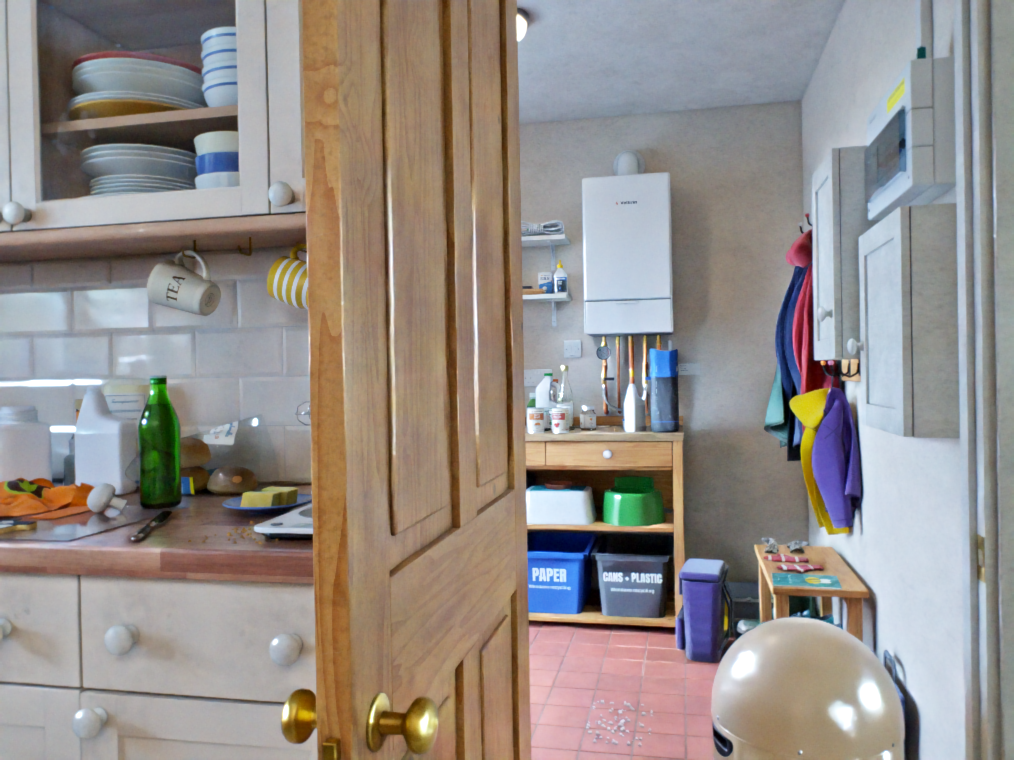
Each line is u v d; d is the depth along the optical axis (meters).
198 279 1.469
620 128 3.936
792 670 1.404
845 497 2.619
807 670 1.397
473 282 1.218
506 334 1.448
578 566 3.533
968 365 1.422
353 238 0.753
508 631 1.397
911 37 1.970
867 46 2.429
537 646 3.301
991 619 1.385
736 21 2.890
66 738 1.103
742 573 3.838
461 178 1.130
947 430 1.644
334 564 0.731
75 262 1.753
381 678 0.803
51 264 1.766
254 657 1.042
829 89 3.054
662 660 3.115
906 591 2.101
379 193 0.820
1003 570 1.368
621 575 3.495
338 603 0.731
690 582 3.088
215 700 1.059
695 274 3.868
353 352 0.748
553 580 3.562
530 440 3.523
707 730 2.506
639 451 3.435
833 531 2.802
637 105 3.788
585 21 2.867
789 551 2.960
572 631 3.489
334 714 0.733
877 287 1.895
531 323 4.040
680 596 3.406
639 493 3.500
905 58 2.025
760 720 1.395
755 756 1.401
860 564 2.653
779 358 3.202
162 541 1.091
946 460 1.761
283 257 1.434
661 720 2.583
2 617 1.123
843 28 2.776
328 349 0.730
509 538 1.395
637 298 3.636
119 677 1.085
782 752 1.369
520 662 1.467
